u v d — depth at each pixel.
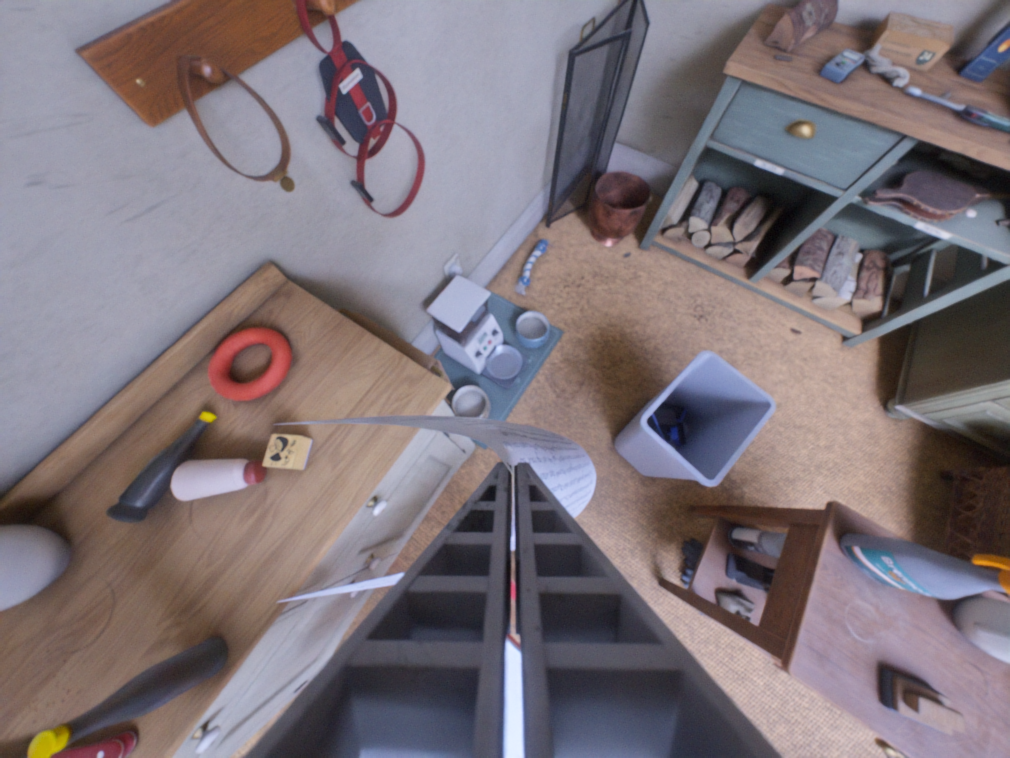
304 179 0.640
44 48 0.339
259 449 0.555
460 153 0.987
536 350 1.497
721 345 1.504
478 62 0.859
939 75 0.946
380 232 0.881
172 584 0.482
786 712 1.024
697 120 1.494
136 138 0.428
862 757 0.982
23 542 0.443
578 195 1.863
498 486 0.093
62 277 0.435
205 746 0.488
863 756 0.983
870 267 1.414
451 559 0.071
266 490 0.530
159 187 0.471
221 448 0.556
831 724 1.012
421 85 0.751
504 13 0.846
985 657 0.583
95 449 0.542
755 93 1.014
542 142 1.392
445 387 0.594
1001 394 1.055
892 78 0.914
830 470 1.296
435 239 1.107
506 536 0.073
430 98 0.791
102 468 0.545
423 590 0.058
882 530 0.662
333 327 0.642
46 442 0.510
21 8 0.317
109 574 0.487
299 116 0.575
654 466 1.118
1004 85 0.925
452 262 1.262
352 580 0.804
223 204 0.548
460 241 1.249
